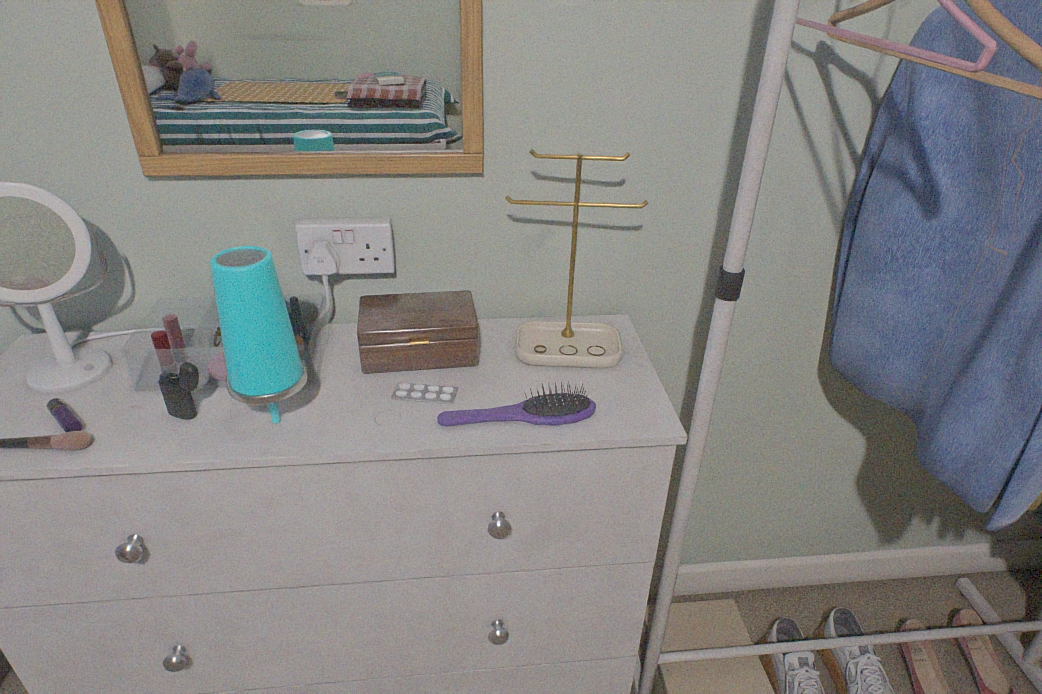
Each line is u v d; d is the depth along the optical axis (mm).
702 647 1405
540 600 1091
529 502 972
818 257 1213
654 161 1086
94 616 1000
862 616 1625
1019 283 829
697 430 1020
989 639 1513
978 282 941
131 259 1080
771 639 1486
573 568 1059
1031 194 845
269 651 1086
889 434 1467
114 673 1074
